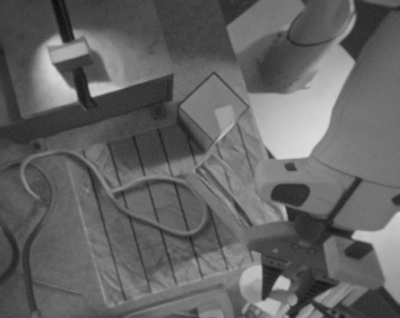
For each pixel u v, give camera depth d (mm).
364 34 1443
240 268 526
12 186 535
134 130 541
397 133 175
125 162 537
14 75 435
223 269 525
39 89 433
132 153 538
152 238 528
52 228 530
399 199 192
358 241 187
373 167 190
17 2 441
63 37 540
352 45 1440
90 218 530
